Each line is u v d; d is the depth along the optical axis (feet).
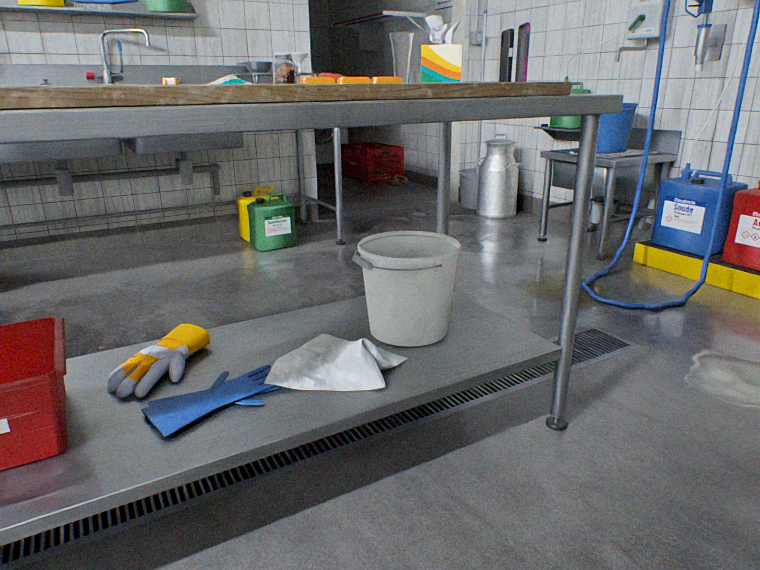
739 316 7.094
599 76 10.609
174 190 10.645
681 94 9.276
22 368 3.827
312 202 12.157
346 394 3.878
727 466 4.337
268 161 11.402
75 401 3.828
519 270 8.925
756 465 4.345
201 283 8.490
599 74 10.602
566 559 3.507
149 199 10.467
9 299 7.930
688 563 3.469
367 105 2.939
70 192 8.708
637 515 3.857
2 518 2.793
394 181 16.311
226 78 4.174
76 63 9.282
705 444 4.603
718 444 4.601
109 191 10.087
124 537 3.716
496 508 3.934
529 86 3.575
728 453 4.488
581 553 3.551
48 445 3.213
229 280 8.608
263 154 11.308
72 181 9.408
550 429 4.824
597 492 4.077
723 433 4.744
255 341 4.697
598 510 3.906
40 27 8.904
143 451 3.295
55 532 3.840
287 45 10.922
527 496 4.045
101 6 9.212
